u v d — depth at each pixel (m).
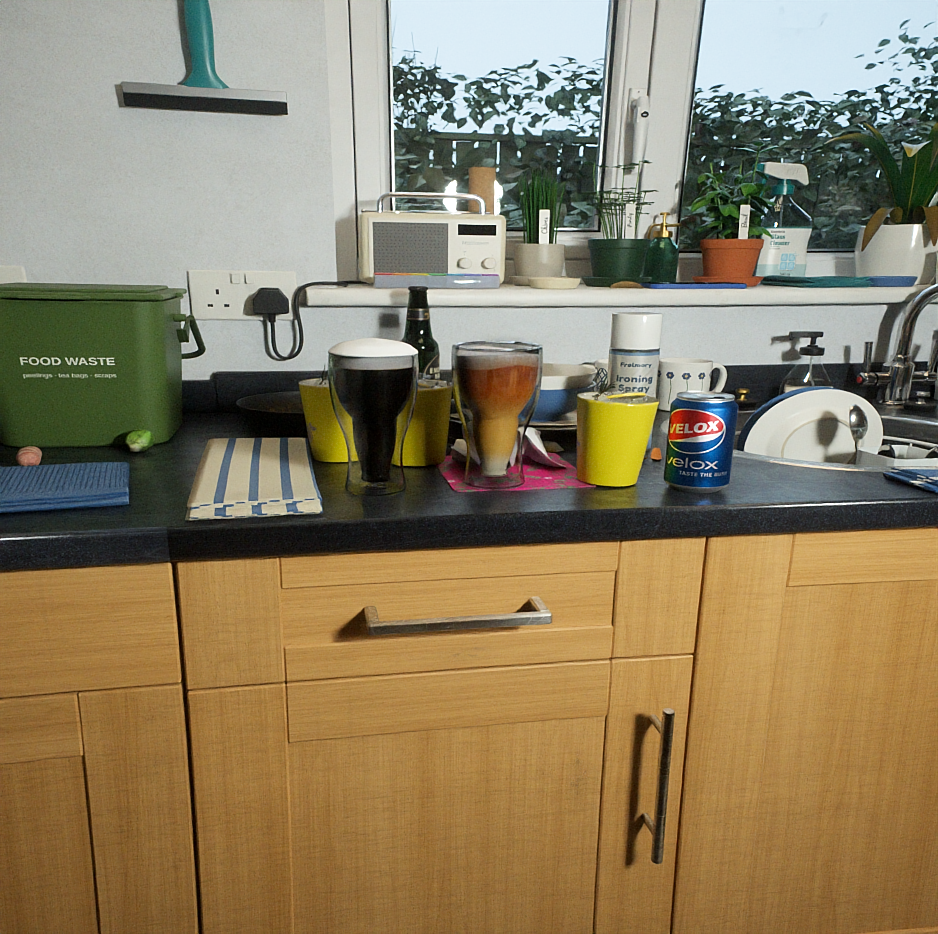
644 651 0.937
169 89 1.202
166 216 1.269
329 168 1.285
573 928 1.045
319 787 0.926
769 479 0.979
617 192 1.511
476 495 0.901
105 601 0.816
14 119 1.203
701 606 0.933
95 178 1.240
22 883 0.900
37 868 0.898
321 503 0.866
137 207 1.259
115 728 0.859
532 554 0.877
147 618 0.829
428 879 0.988
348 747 0.917
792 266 1.625
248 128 1.251
